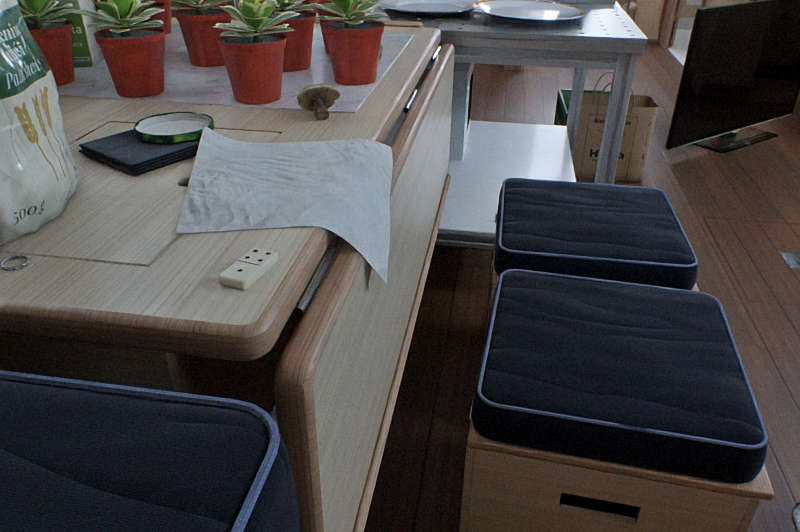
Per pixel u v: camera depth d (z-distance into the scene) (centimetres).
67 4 89.2
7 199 50.4
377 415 74.9
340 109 84.1
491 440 84.4
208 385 62.2
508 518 89.8
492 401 81.8
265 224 55.2
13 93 48.6
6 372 36.3
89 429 32.0
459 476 126.0
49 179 53.3
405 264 87.8
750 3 260.8
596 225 122.6
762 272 194.9
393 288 78.5
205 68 102.4
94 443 31.0
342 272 54.3
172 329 42.9
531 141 225.9
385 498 121.3
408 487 123.6
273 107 84.5
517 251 115.8
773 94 301.7
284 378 43.7
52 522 27.1
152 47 85.3
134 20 86.7
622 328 94.0
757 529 116.1
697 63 258.7
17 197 51.1
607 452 80.0
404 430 136.6
